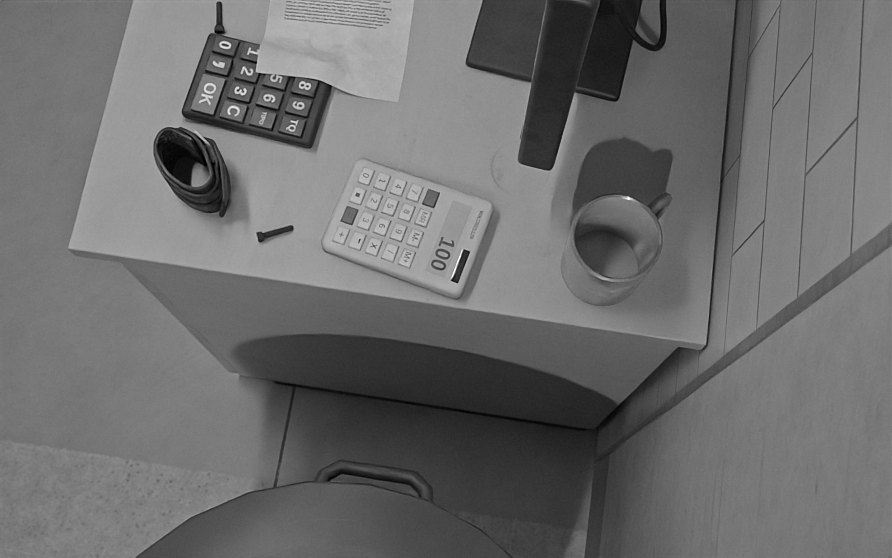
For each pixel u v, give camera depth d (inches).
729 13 43.40
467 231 39.92
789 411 28.62
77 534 65.74
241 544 38.71
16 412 67.85
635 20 42.79
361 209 40.39
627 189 41.23
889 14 25.49
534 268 40.31
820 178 28.95
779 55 35.48
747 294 34.96
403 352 52.31
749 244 35.69
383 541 38.71
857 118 26.65
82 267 70.58
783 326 30.34
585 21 27.65
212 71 41.79
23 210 71.68
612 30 42.63
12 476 66.72
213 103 41.39
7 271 70.47
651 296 40.02
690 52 42.89
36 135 73.22
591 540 63.36
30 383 68.38
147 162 41.45
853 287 25.13
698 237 40.69
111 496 66.39
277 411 67.93
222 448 67.26
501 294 40.02
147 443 67.33
